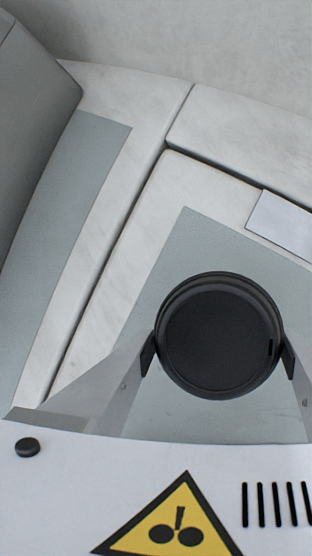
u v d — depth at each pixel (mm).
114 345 284
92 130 279
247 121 247
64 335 297
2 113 207
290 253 245
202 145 257
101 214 282
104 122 276
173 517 51
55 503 53
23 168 263
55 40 254
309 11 136
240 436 261
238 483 58
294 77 197
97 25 218
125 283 279
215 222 257
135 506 54
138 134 270
